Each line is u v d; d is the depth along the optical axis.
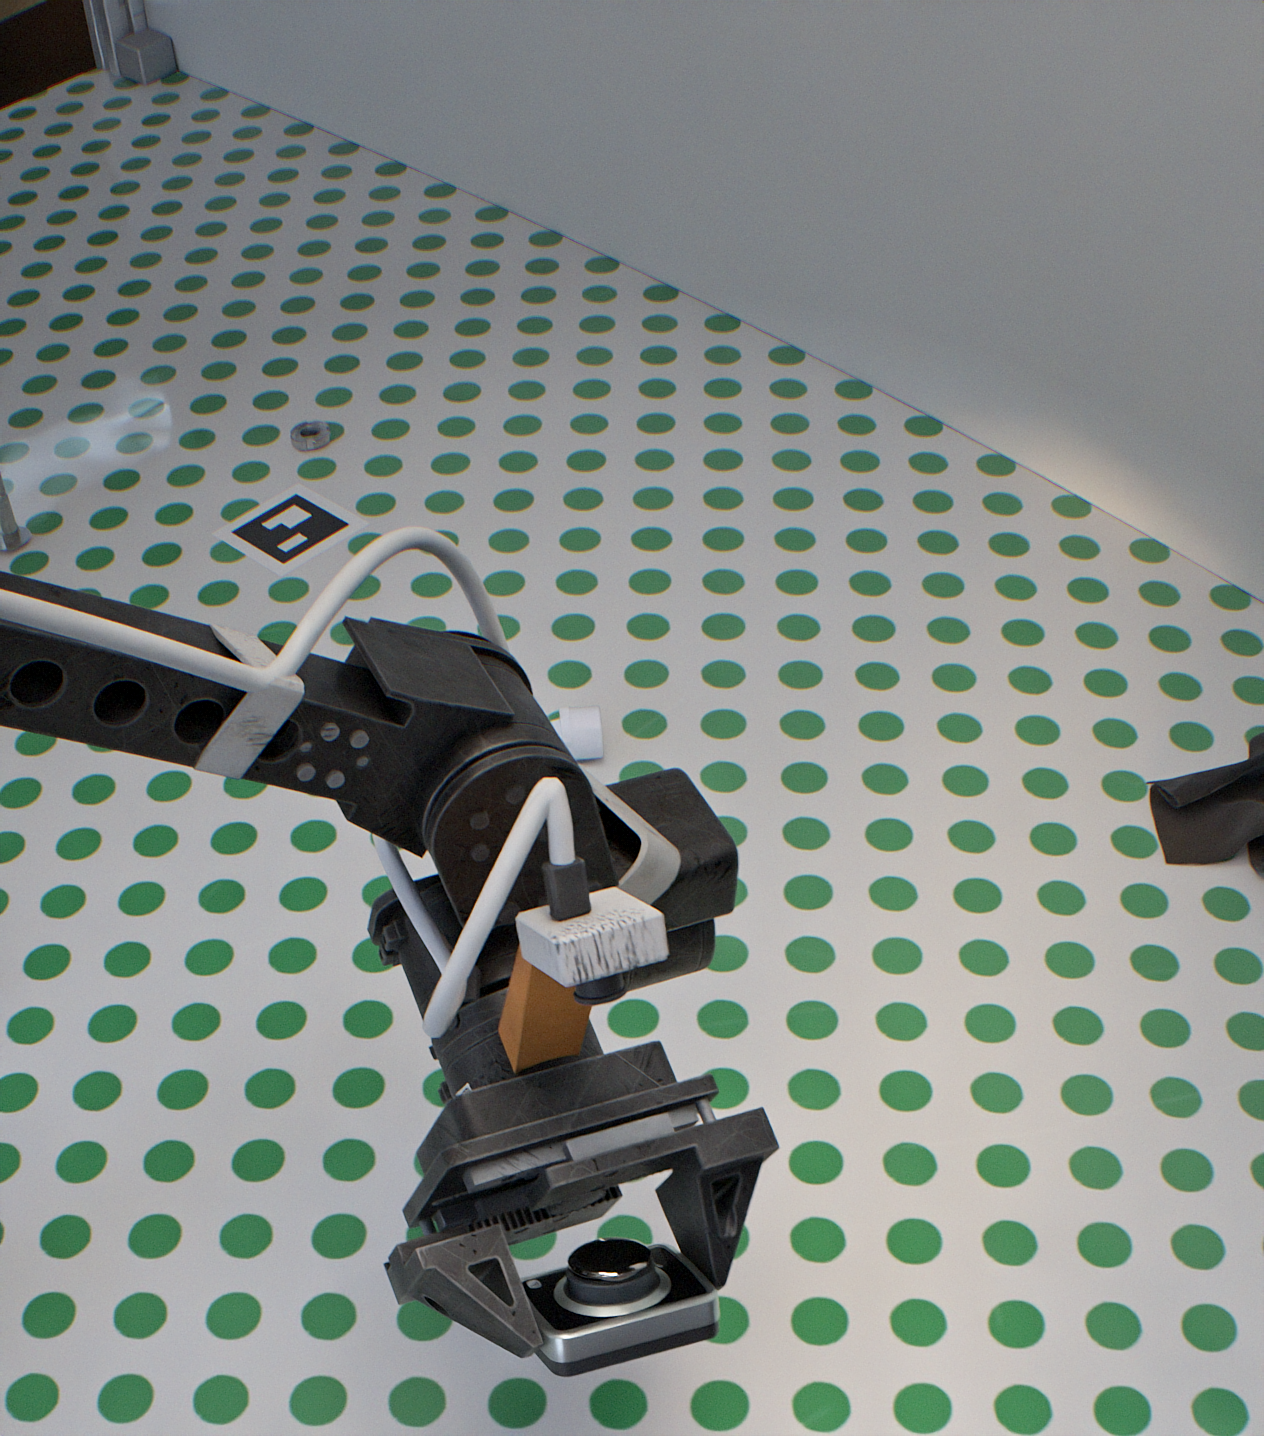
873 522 1.195
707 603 1.158
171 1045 1.001
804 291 1.257
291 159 1.483
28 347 1.352
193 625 0.585
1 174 1.507
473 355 1.310
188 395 1.303
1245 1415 0.874
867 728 1.098
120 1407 0.898
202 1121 0.976
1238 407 1.065
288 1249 0.936
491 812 0.640
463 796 0.629
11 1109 0.986
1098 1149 0.948
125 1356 0.911
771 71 1.139
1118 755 1.083
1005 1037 0.983
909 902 1.030
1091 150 1.014
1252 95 0.915
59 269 1.410
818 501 1.208
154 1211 0.950
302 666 0.606
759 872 1.044
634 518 1.204
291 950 1.030
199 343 1.338
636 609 1.158
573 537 1.196
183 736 0.600
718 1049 0.985
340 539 1.205
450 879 0.657
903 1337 0.900
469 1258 0.704
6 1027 1.013
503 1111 0.696
